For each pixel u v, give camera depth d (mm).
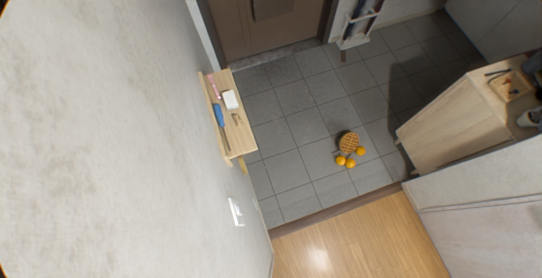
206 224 339
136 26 322
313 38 2322
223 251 379
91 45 189
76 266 109
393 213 1759
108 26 233
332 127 2004
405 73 2167
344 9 1969
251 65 2231
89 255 119
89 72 174
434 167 1528
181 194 281
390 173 1860
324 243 1702
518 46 1857
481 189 1158
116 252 139
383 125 1999
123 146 188
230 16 1784
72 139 135
